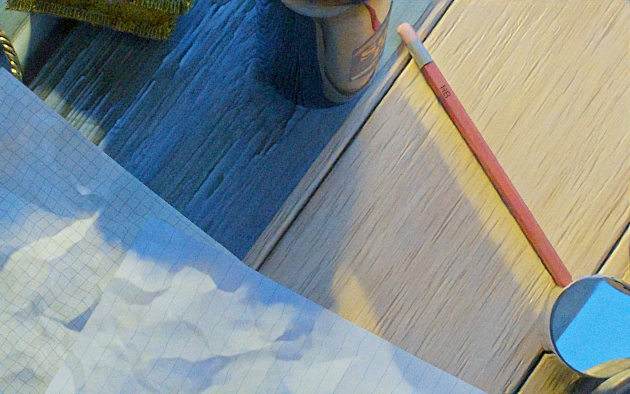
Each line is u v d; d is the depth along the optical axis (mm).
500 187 869
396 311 858
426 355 853
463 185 875
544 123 884
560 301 828
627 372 810
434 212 871
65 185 866
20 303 853
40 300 853
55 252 859
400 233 868
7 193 862
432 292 861
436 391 845
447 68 890
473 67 891
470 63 891
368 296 859
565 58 893
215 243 861
